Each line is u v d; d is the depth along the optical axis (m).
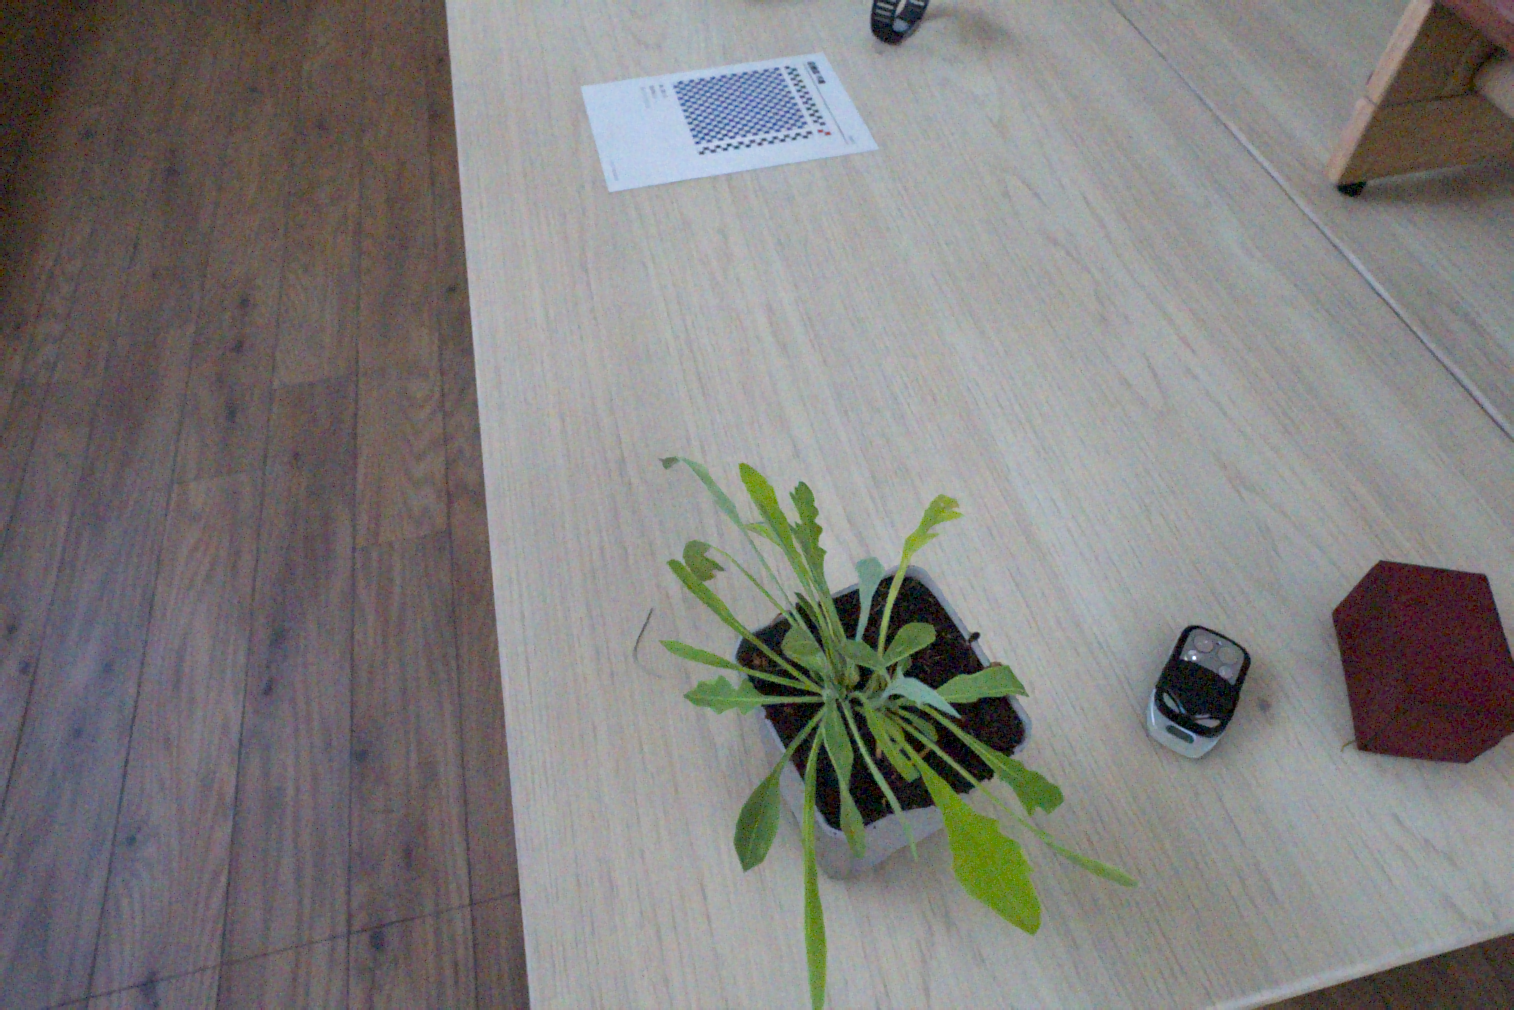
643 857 0.436
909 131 0.775
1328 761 0.462
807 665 0.342
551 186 0.732
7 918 1.104
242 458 1.506
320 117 2.068
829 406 0.598
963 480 0.564
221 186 1.923
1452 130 0.695
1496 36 0.569
